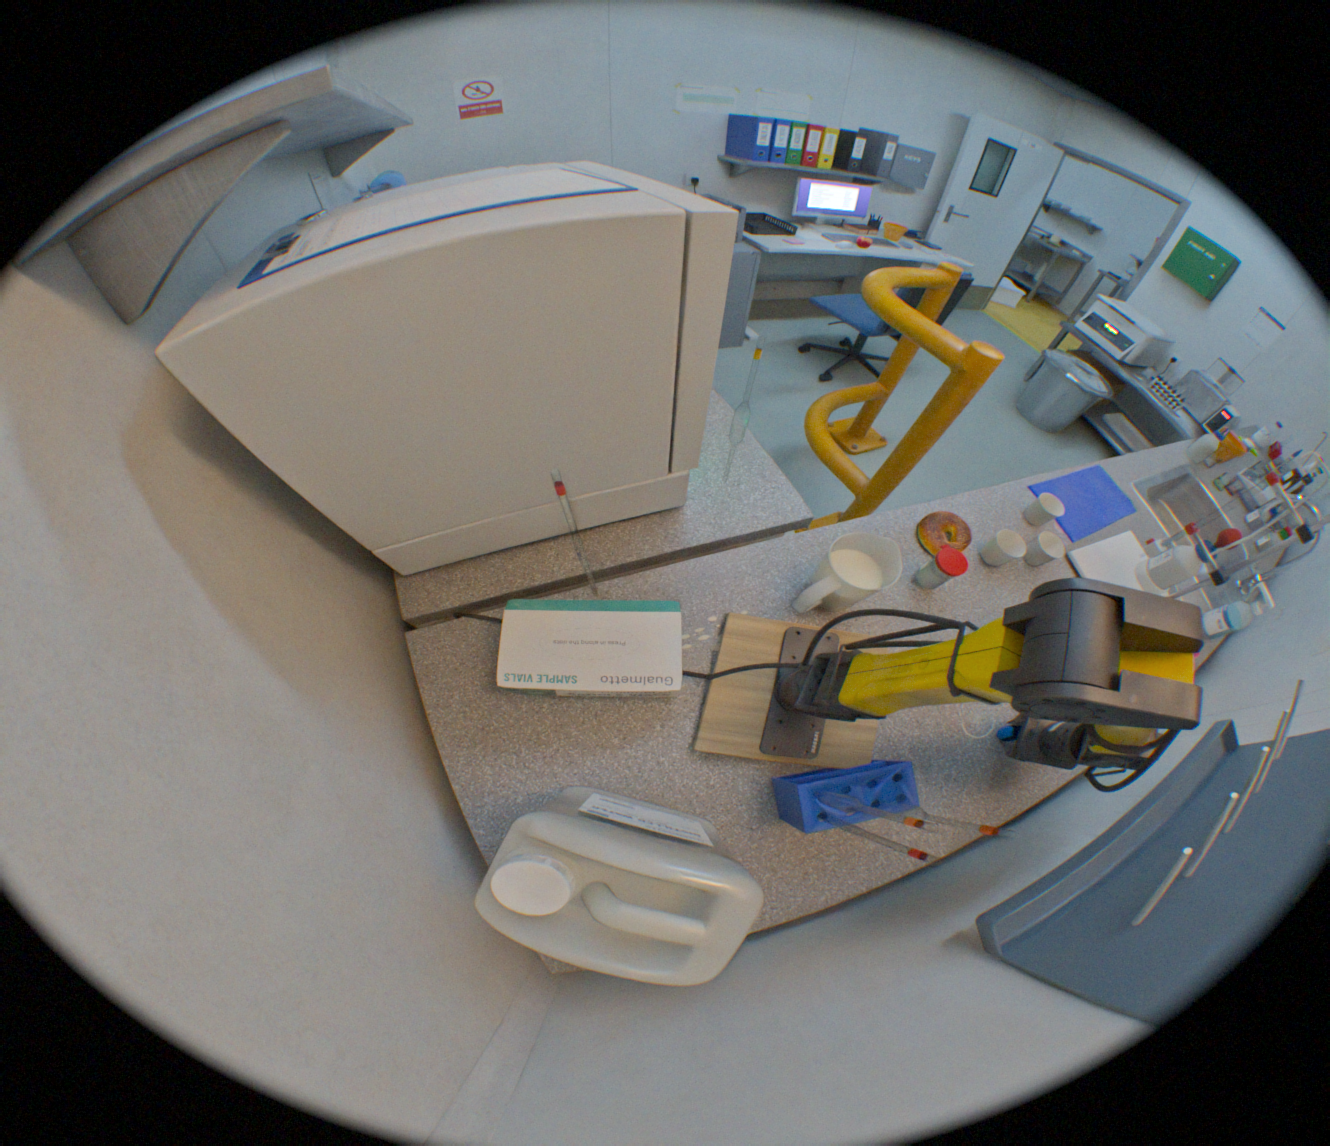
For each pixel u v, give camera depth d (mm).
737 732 550
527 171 352
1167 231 878
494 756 551
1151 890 190
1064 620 208
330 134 272
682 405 475
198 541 308
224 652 304
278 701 352
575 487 568
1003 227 1828
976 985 204
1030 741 457
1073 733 366
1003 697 246
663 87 913
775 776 544
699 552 722
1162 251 1039
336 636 516
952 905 385
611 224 236
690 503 725
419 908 355
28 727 93
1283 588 614
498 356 335
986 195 1533
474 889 491
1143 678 169
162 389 260
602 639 535
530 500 565
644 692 523
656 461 564
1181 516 943
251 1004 95
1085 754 312
